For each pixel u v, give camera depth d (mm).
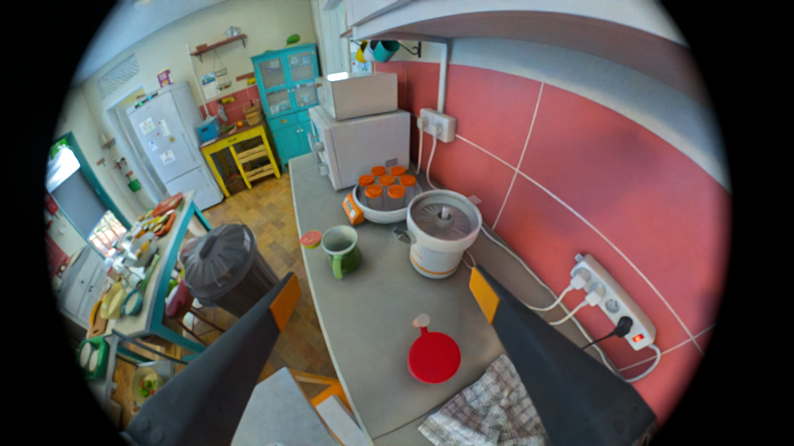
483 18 203
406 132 762
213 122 1884
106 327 326
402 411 283
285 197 2370
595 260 302
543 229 431
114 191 1336
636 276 210
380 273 526
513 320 62
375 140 725
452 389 308
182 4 766
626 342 217
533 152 396
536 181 414
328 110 715
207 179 2043
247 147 2610
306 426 305
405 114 708
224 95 2017
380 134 718
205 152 1933
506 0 98
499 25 222
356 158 737
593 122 239
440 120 615
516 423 224
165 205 1086
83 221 796
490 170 547
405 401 298
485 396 271
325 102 726
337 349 380
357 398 303
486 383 290
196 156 1804
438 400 295
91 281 591
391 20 246
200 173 1910
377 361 362
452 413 253
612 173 235
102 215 1179
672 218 133
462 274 511
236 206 2290
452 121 589
